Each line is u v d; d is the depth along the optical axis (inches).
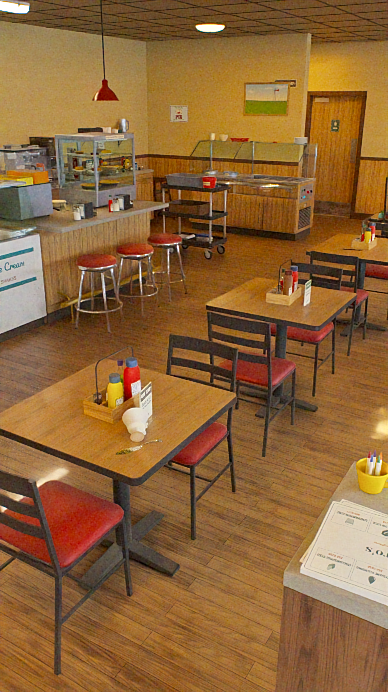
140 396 90.22
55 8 253.13
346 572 47.15
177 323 221.09
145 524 113.40
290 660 51.09
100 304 241.32
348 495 57.56
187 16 274.50
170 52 383.29
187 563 106.09
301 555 49.90
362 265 209.95
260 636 91.66
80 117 352.84
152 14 268.86
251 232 366.61
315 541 50.46
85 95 352.73
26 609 96.29
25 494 74.98
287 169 368.32
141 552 106.06
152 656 88.25
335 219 420.33
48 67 324.39
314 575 47.43
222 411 98.10
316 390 170.19
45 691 82.93
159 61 389.32
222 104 376.49
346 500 55.81
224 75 369.67
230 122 377.62
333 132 413.88
